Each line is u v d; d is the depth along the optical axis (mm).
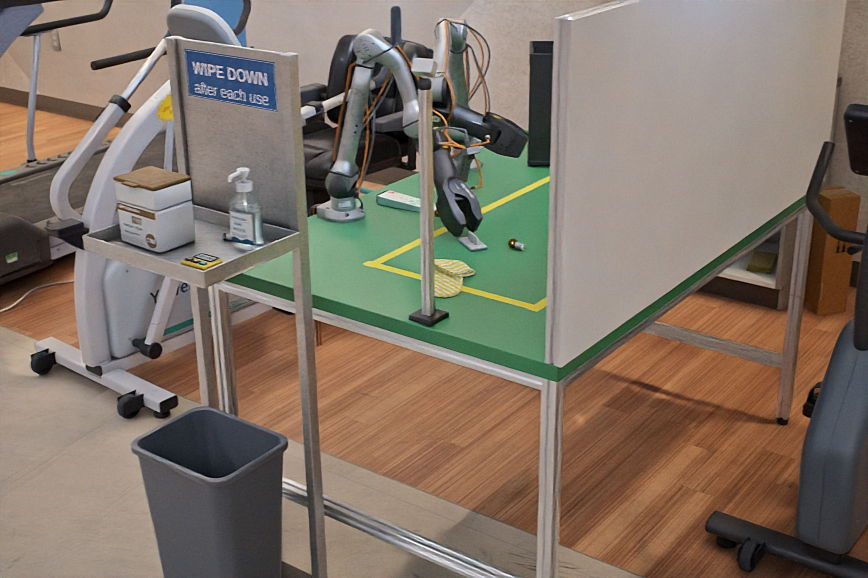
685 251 2581
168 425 2696
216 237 2500
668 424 3562
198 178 2585
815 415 2662
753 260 4419
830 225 2665
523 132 3118
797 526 2758
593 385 3805
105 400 3754
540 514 2384
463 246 2830
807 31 2897
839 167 4429
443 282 2601
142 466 2613
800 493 2713
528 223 2977
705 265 2710
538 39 5036
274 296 2662
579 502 3174
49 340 4009
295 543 3016
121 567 2931
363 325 2519
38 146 6565
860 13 4206
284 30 5900
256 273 2686
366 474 3320
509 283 2610
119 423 3613
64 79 7103
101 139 3918
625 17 2120
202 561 2610
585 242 2187
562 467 3342
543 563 2432
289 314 3952
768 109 2799
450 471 3330
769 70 2749
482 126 3067
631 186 2292
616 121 2181
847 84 4313
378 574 2890
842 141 4391
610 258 2287
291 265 2729
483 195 3192
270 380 3869
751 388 3771
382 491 3237
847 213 4159
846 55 4282
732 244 2803
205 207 2602
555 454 2318
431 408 3676
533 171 3391
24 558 2972
